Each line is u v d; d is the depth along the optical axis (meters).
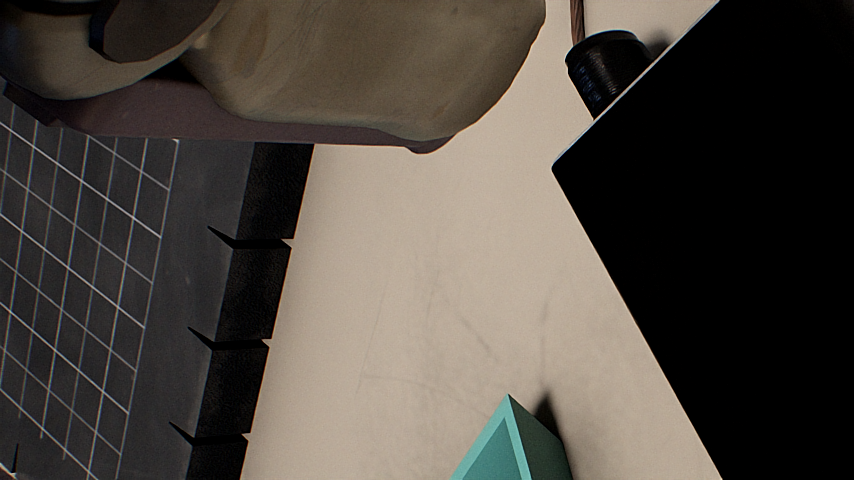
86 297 0.425
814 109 0.236
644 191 0.262
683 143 0.255
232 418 0.397
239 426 0.400
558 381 0.320
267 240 0.381
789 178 0.241
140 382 0.410
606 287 0.308
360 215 0.360
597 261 0.309
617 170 0.266
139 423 0.413
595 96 0.274
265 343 0.393
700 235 0.255
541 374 0.324
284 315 0.386
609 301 0.308
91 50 0.067
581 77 0.277
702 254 0.255
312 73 0.082
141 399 0.410
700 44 0.250
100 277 0.418
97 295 0.420
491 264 0.331
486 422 0.337
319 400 0.380
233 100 0.079
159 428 0.406
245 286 0.379
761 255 0.246
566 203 0.313
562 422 0.321
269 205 0.371
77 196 0.422
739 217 0.249
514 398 0.330
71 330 0.433
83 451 0.436
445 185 0.338
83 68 0.067
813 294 0.240
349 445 0.373
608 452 0.312
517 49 0.100
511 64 0.100
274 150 0.365
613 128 0.266
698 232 0.255
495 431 0.314
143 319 0.405
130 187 0.402
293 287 0.382
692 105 0.253
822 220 0.237
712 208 0.252
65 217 0.428
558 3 0.308
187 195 0.384
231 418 0.397
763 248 0.246
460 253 0.337
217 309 0.380
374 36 0.086
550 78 0.312
